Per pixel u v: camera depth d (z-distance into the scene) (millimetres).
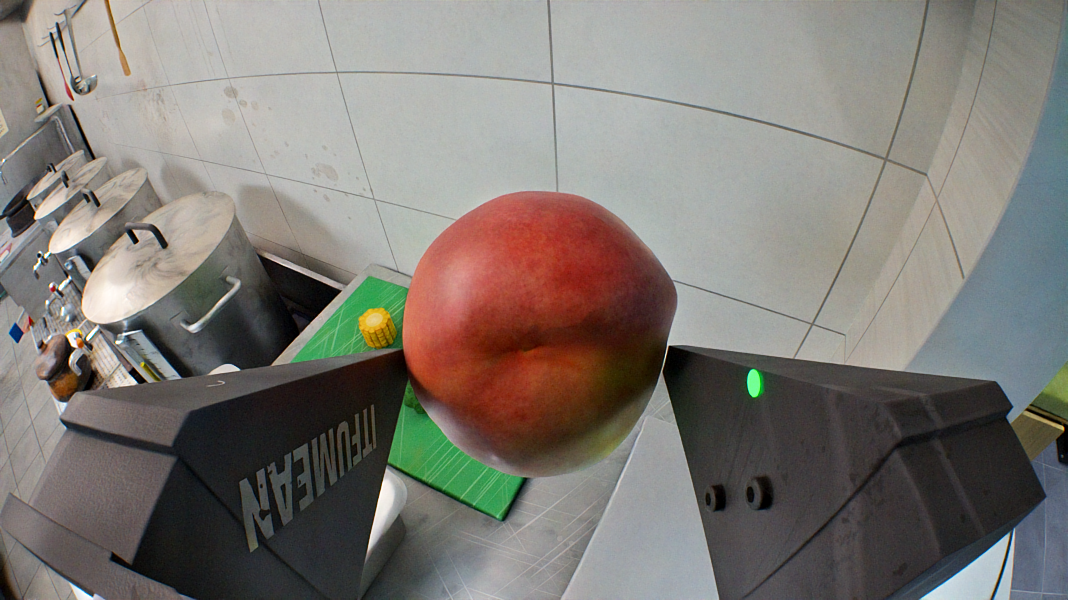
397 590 406
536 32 369
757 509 65
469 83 440
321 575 68
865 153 296
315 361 95
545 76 397
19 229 1364
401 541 444
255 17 499
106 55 806
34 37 1160
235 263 668
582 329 102
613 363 107
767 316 457
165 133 893
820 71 276
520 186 506
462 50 416
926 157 266
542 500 471
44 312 1416
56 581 939
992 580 234
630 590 322
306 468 68
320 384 77
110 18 576
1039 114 109
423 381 112
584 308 101
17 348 1909
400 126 527
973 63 184
